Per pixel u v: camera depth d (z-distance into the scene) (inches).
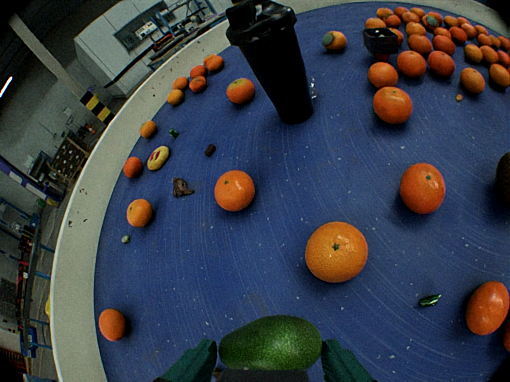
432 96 10.04
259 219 11.49
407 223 7.91
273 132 14.42
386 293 6.96
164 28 189.23
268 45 8.56
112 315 10.43
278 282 9.33
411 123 10.03
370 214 8.99
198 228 13.00
